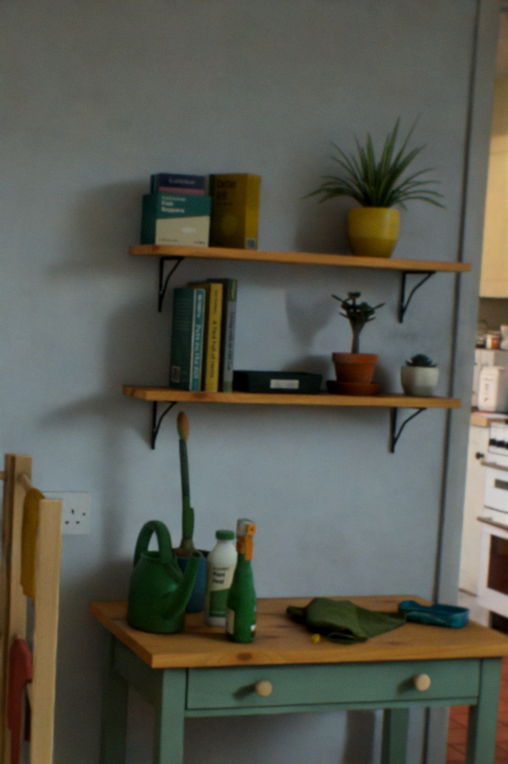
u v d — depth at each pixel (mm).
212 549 2756
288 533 3078
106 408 2922
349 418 3088
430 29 3032
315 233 3012
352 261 2866
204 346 2830
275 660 2587
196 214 2793
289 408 3043
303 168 2986
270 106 2947
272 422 3035
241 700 2603
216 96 2910
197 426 2986
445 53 3050
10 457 2641
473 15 3058
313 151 2988
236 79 2918
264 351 3010
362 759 3201
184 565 2826
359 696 2674
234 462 3021
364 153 2984
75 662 2970
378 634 2749
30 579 2197
